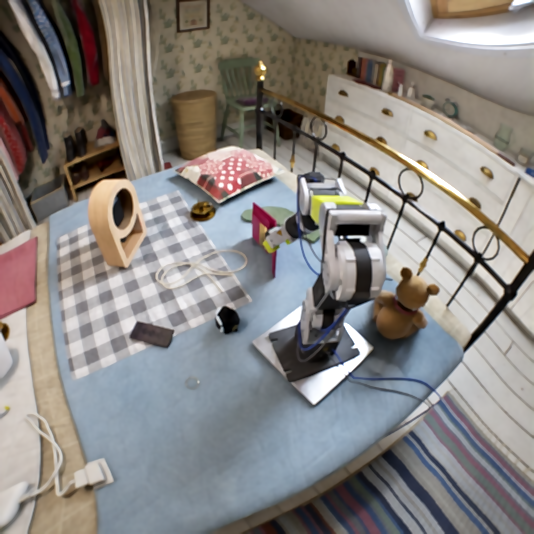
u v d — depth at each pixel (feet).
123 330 2.303
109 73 4.960
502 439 2.969
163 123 8.203
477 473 2.699
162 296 2.565
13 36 4.444
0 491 1.304
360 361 2.110
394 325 2.063
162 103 7.742
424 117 4.875
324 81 8.139
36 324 2.267
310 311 1.771
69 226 3.259
